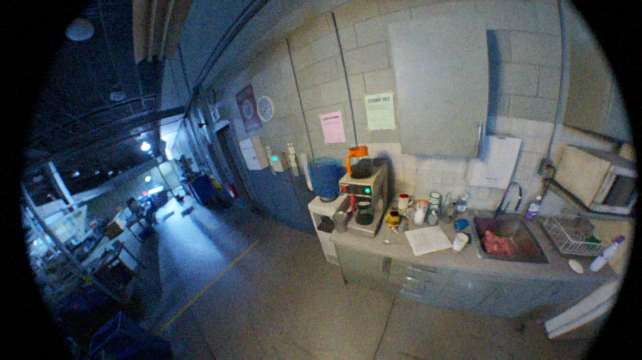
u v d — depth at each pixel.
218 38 1.250
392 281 1.043
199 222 3.384
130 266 1.864
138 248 2.525
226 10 0.958
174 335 0.885
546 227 0.495
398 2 0.505
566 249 0.305
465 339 0.668
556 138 0.365
